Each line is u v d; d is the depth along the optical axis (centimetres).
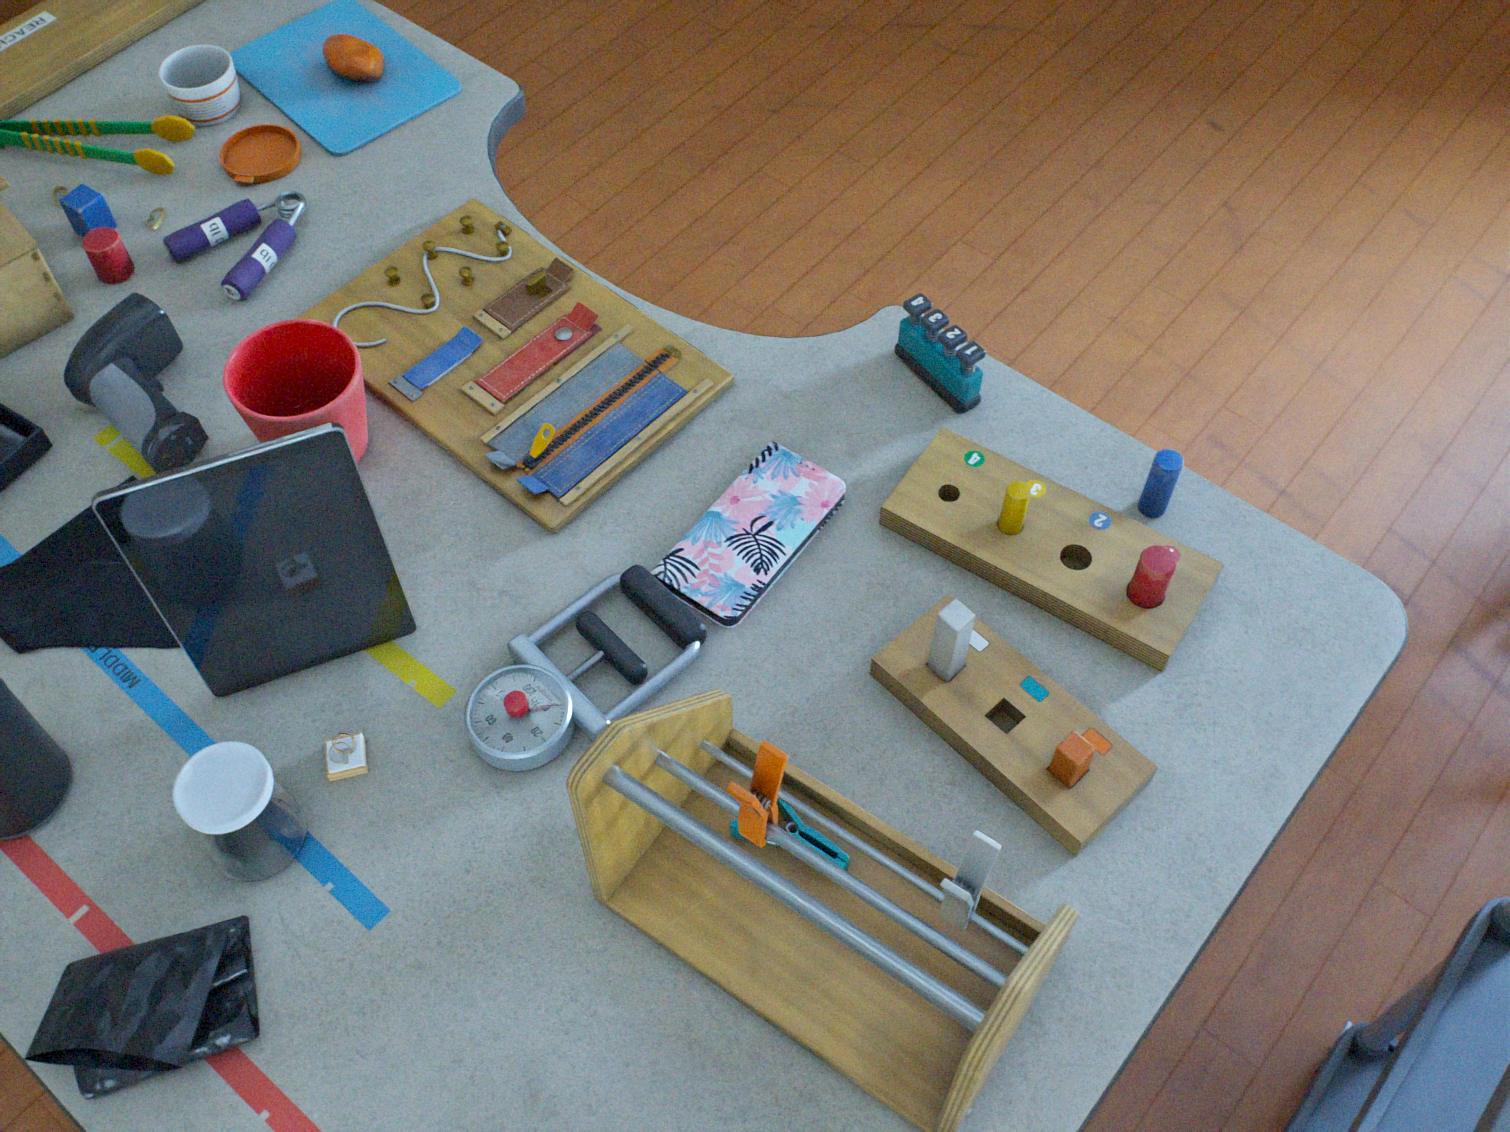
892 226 243.6
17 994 93.4
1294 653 107.5
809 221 244.4
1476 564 203.1
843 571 112.1
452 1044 91.5
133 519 88.4
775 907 95.2
